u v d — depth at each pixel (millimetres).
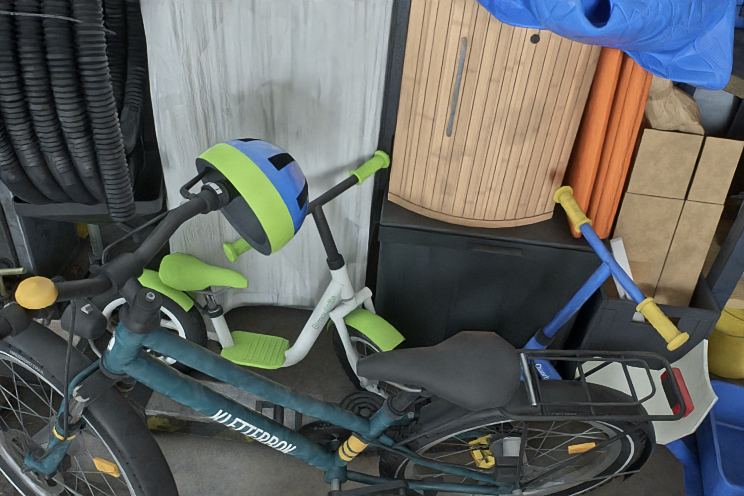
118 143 1106
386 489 1136
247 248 1270
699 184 1503
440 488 1210
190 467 1469
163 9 1229
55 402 1570
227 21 1311
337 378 1710
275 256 1686
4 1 980
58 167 1126
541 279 1509
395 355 956
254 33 1329
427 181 1425
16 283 1705
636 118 1267
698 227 1548
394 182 1480
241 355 1540
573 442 1614
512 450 1247
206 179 1059
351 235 1615
